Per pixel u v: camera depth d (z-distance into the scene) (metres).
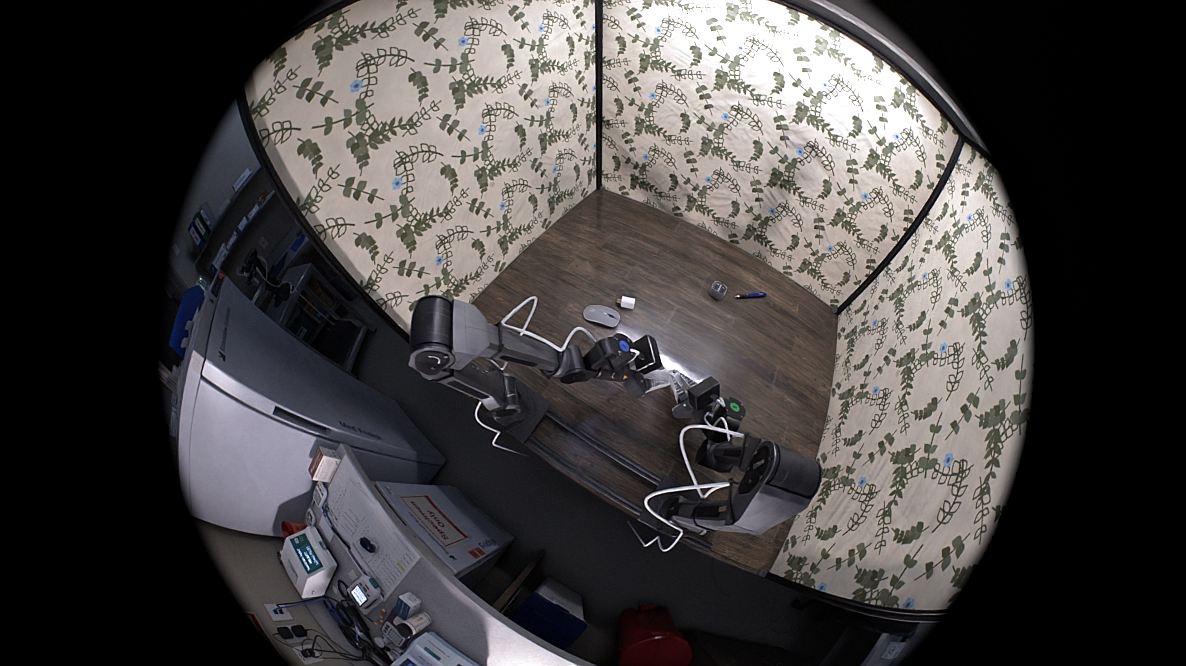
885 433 0.369
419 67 0.263
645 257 0.950
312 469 0.479
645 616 0.906
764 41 0.301
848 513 0.360
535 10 0.313
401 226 0.495
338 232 0.353
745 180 0.749
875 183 0.411
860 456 0.427
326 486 0.531
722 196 0.859
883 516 0.249
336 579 0.373
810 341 0.798
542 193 0.877
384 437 0.925
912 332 0.368
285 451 0.408
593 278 0.905
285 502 0.389
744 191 0.785
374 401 1.163
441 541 0.691
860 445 0.447
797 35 0.216
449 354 0.304
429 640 0.322
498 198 0.721
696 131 0.705
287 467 0.414
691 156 0.798
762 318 0.838
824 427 0.657
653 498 0.585
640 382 0.585
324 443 0.573
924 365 0.296
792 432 0.662
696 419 0.590
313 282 1.546
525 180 0.769
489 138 0.554
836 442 0.558
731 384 0.736
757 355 0.776
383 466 0.901
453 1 0.164
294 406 0.453
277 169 0.148
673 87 0.603
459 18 0.218
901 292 0.445
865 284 0.663
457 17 0.213
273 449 0.358
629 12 0.396
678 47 0.462
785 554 0.476
